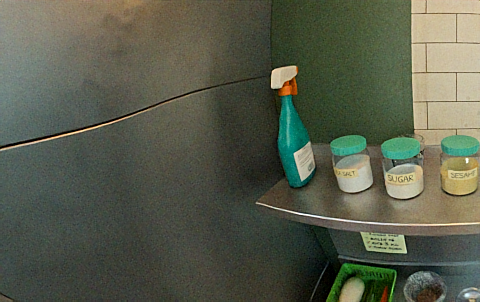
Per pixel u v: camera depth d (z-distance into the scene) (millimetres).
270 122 482
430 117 551
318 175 441
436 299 513
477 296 597
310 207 326
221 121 296
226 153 306
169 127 132
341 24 474
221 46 277
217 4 228
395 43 498
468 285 654
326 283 608
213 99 270
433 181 451
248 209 346
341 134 549
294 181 370
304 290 458
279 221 460
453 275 702
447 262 694
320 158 529
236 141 344
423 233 323
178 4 105
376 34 489
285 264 422
